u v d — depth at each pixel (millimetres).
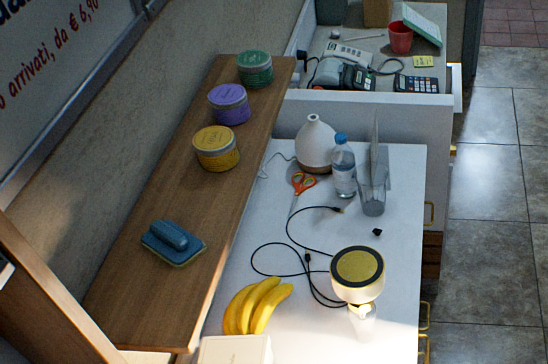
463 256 2565
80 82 785
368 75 1942
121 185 915
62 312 593
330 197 1538
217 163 990
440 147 1762
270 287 1244
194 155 1041
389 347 1218
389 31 2072
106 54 840
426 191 1918
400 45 2098
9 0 647
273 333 1241
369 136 1743
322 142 1523
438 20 2320
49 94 722
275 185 1570
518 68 3665
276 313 1277
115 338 772
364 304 1074
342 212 1499
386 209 1507
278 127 1735
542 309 2367
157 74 1018
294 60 1279
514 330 2295
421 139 1741
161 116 1040
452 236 2649
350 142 1703
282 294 1229
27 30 678
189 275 848
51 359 681
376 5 2201
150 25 985
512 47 3849
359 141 1761
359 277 1015
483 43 3884
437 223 2044
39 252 727
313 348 1215
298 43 1987
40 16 699
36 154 695
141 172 977
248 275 1351
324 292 1318
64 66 749
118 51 866
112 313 801
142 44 961
